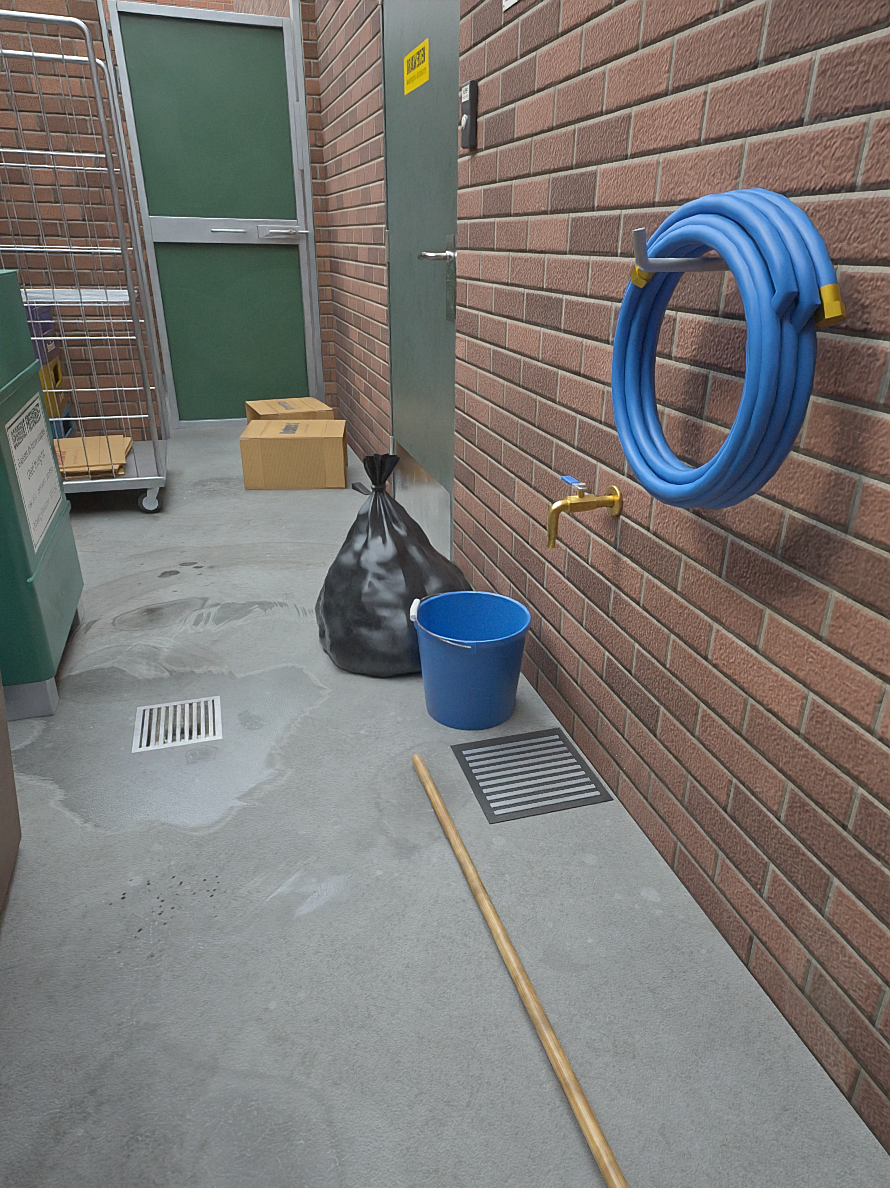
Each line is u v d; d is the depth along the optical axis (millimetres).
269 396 4734
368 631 2098
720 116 1117
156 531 3159
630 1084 1111
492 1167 1013
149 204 4177
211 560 2881
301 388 4769
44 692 1914
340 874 1463
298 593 2619
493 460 2174
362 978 1260
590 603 1683
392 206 2957
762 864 1212
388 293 3156
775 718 1140
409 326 2916
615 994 1239
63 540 2190
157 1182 999
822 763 1059
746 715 1205
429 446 2835
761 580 1134
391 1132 1050
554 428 1761
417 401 2927
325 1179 1000
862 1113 1074
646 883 1449
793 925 1159
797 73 975
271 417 3988
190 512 3382
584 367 1589
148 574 2756
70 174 3945
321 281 4459
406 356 3011
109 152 2797
